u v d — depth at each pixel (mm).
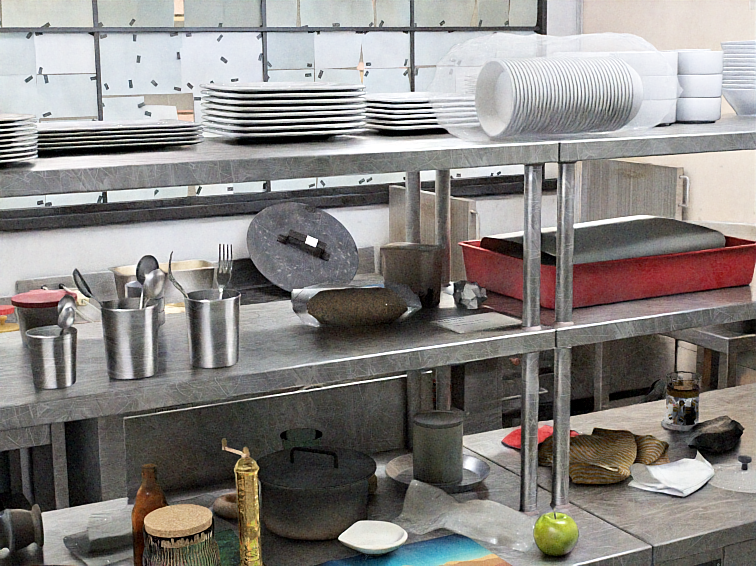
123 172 1826
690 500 2384
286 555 2147
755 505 2354
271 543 2200
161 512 1949
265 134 2171
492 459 2633
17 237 3942
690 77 2607
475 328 2253
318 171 1976
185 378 1945
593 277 2429
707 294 2554
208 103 2358
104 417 3241
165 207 4142
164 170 1855
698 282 2568
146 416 2419
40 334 1933
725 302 2472
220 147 2138
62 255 4020
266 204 4289
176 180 1867
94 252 4068
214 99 2257
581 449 2576
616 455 2530
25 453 4069
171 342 2186
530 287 2234
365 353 2091
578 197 4947
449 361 2155
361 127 2314
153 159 1920
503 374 4148
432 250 2415
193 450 2478
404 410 2700
